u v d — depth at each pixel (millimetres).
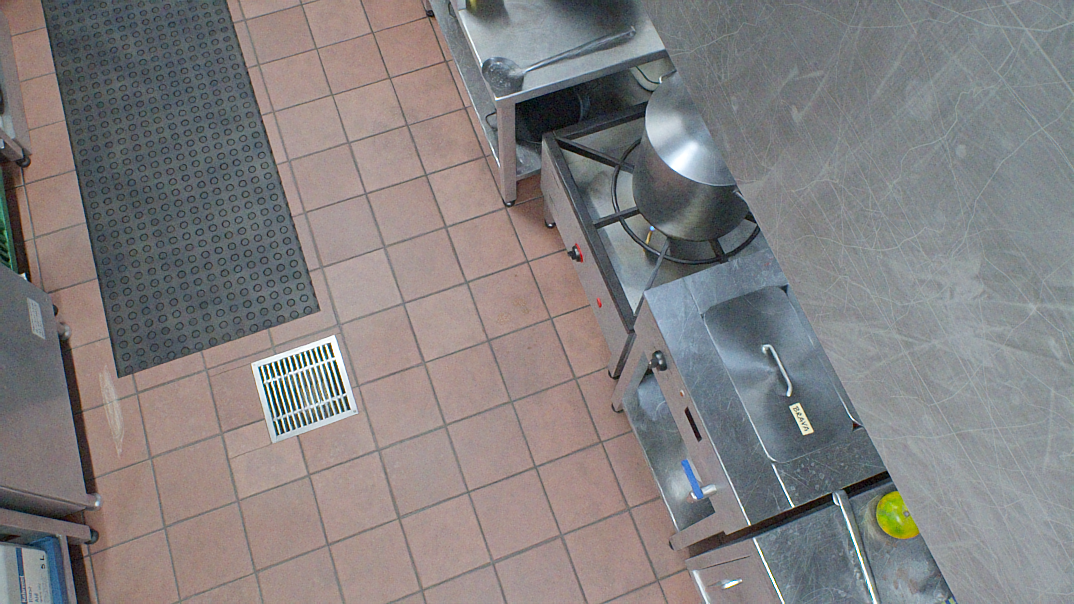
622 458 2330
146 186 2607
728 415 1489
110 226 2554
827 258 312
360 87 2770
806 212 316
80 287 2485
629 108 2179
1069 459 223
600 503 2283
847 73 261
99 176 2617
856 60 254
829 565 1398
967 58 210
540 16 2119
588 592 2197
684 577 2216
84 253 2525
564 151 2235
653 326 1620
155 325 2439
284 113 2724
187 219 2568
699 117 1775
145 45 2804
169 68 2772
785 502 1435
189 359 2409
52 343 2217
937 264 249
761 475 1451
